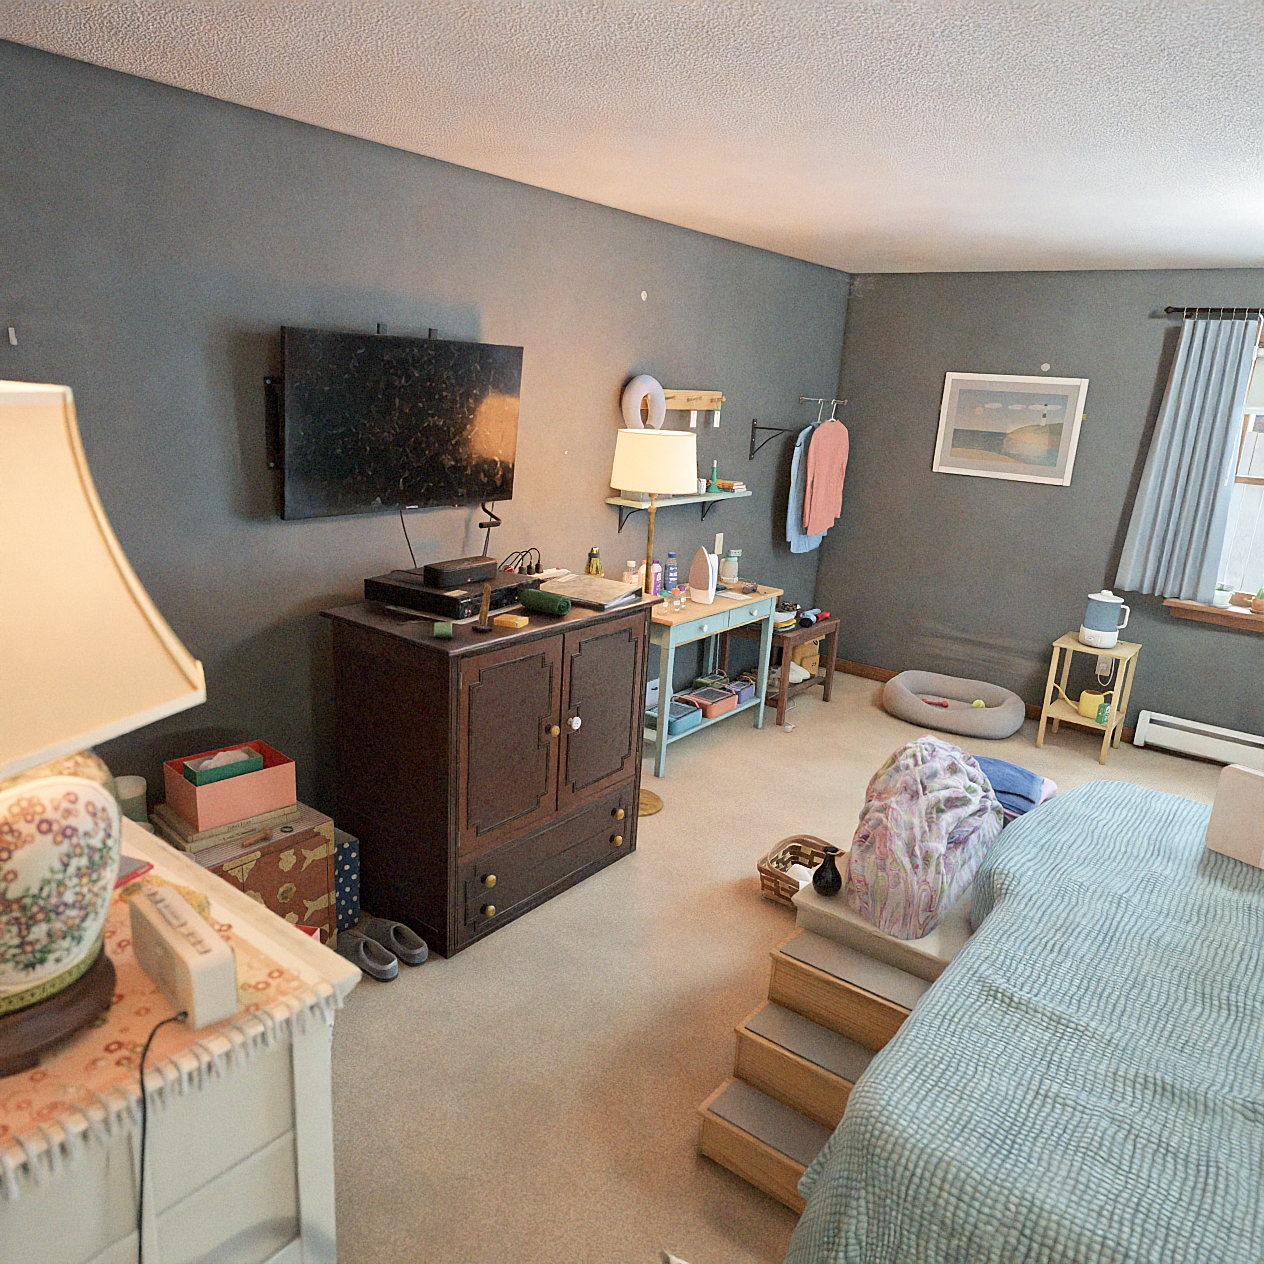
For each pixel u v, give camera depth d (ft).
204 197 8.611
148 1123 3.034
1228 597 15.591
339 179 9.626
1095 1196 4.633
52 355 7.905
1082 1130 5.035
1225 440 14.989
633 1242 6.688
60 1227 2.868
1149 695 16.811
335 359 9.591
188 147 8.412
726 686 16.444
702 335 15.182
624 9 5.860
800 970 7.681
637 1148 7.502
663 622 13.724
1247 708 15.935
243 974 3.405
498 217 11.365
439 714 9.097
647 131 8.761
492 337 11.687
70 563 2.661
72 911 2.857
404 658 9.269
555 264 12.276
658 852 12.180
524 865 10.420
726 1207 7.016
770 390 17.210
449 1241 6.610
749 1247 6.704
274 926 3.705
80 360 8.082
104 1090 2.839
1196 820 8.937
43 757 2.456
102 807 2.923
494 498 11.914
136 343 8.411
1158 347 15.783
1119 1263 4.306
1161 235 12.484
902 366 18.422
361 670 9.764
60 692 2.560
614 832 11.710
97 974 3.137
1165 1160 4.888
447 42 6.661
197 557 9.273
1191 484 15.337
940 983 6.278
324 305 9.788
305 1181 3.601
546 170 10.756
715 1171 7.329
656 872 11.686
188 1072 2.956
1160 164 8.822
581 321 12.887
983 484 17.894
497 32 6.400
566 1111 7.833
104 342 8.201
